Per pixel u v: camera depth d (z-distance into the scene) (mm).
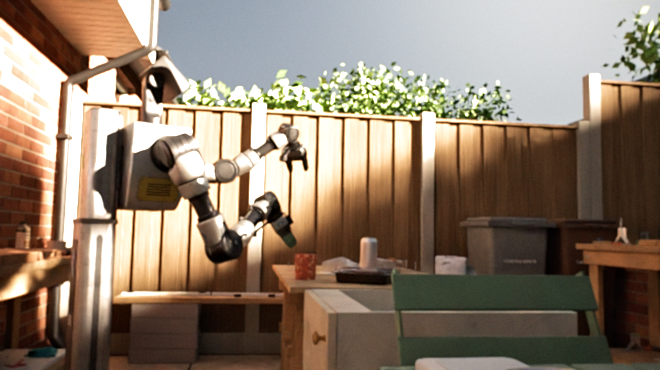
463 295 1061
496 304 1061
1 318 3044
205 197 1713
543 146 4551
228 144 4184
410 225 4341
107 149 1748
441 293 1057
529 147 4534
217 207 4146
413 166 4383
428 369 650
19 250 2402
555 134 4563
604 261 3320
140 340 3705
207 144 4162
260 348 4094
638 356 3184
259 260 4120
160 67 1859
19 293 2148
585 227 3859
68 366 1688
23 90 3239
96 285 1693
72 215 3962
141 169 1728
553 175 4536
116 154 1772
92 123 1738
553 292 1090
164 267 4047
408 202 4354
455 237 4385
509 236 3811
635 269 3912
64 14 3499
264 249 4158
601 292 3434
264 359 3915
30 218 3410
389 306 1711
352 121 4332
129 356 3692
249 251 4115
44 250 2464
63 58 3909
